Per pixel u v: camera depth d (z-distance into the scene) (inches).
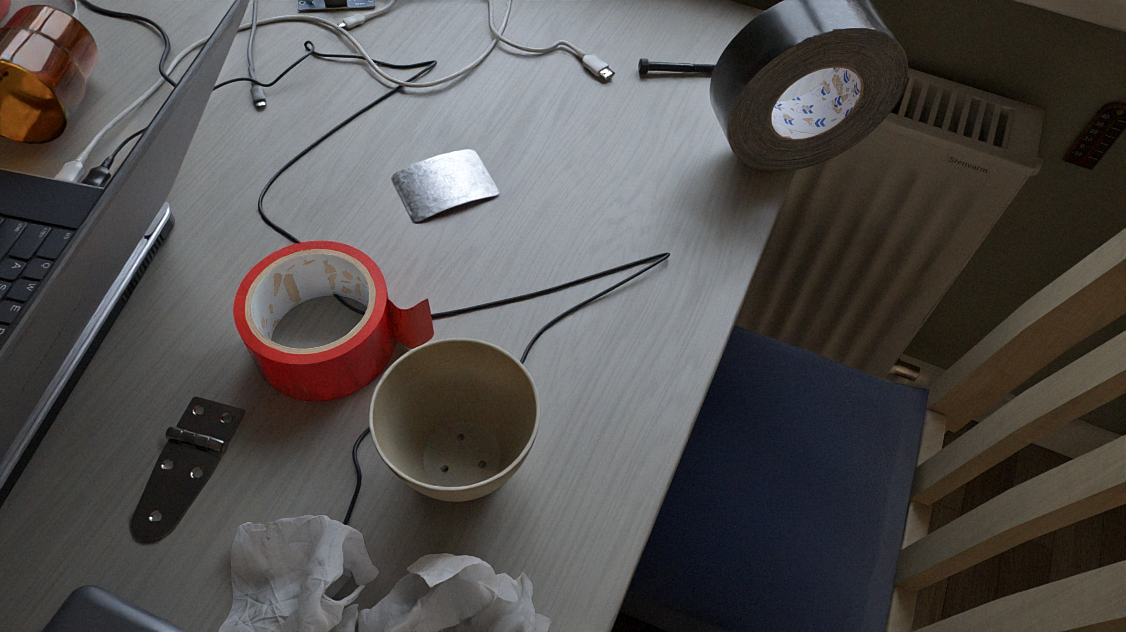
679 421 22.61
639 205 26.78
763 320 49.81
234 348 23.32
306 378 21.46
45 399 21.48
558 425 22.40
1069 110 37.81
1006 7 35.52
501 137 28.20
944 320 51.16
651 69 30.00
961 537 27.54
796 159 27.44
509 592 18.93
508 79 29.78
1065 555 51.58
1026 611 22.55
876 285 43.99
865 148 37.44
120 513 20.63
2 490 20.37
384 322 22.07
